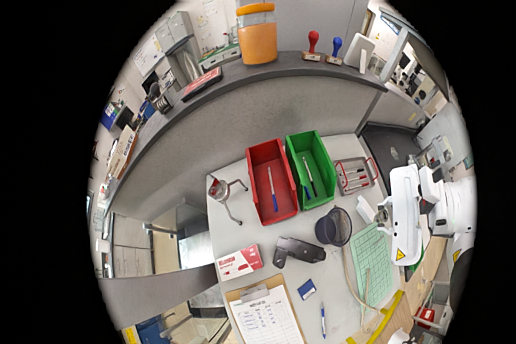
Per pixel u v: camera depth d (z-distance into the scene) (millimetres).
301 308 309
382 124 422
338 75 193
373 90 256
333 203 393
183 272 230
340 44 142
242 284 326
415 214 123
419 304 744
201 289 281
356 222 376
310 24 166
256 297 312
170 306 140
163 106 136
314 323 294
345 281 327
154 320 535
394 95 255
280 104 285
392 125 435
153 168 230
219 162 397
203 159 344
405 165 436
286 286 328
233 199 393
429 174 60
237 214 381
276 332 283
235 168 423
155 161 219
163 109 142
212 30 793
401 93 261
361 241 356
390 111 349
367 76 207
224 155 379
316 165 423
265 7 66
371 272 326
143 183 235
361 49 148
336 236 349
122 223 477
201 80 156
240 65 185
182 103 158
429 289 765
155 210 403
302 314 304
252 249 329
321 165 384
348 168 414
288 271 340
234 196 396
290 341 273
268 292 316
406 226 145
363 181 412
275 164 422
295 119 352
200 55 1071
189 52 906
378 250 345
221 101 213
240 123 296
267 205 385
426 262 936
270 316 298
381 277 317
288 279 333
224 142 330
